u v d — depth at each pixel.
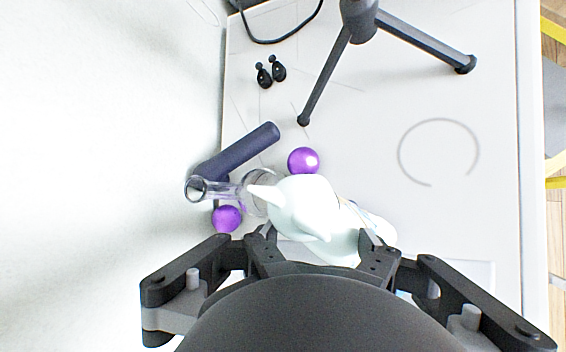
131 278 0.253
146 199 0.268
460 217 0.229
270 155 0.327
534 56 0.214
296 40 0.320
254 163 0.338
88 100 0.214
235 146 0.296
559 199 0.755
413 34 0.210
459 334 0.074
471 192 0.226
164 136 0.290
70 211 0.203
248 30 0.352
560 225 0.751
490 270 0.216
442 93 0.242
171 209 0.301
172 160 0.301
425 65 0.250
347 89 0.285
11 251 0.170
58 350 0.196
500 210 0.216
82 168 0.210
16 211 0.173
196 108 0.340
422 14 0.254
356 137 0.277
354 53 0.284
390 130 0.261
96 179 0.221
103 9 0.225
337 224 0.162
